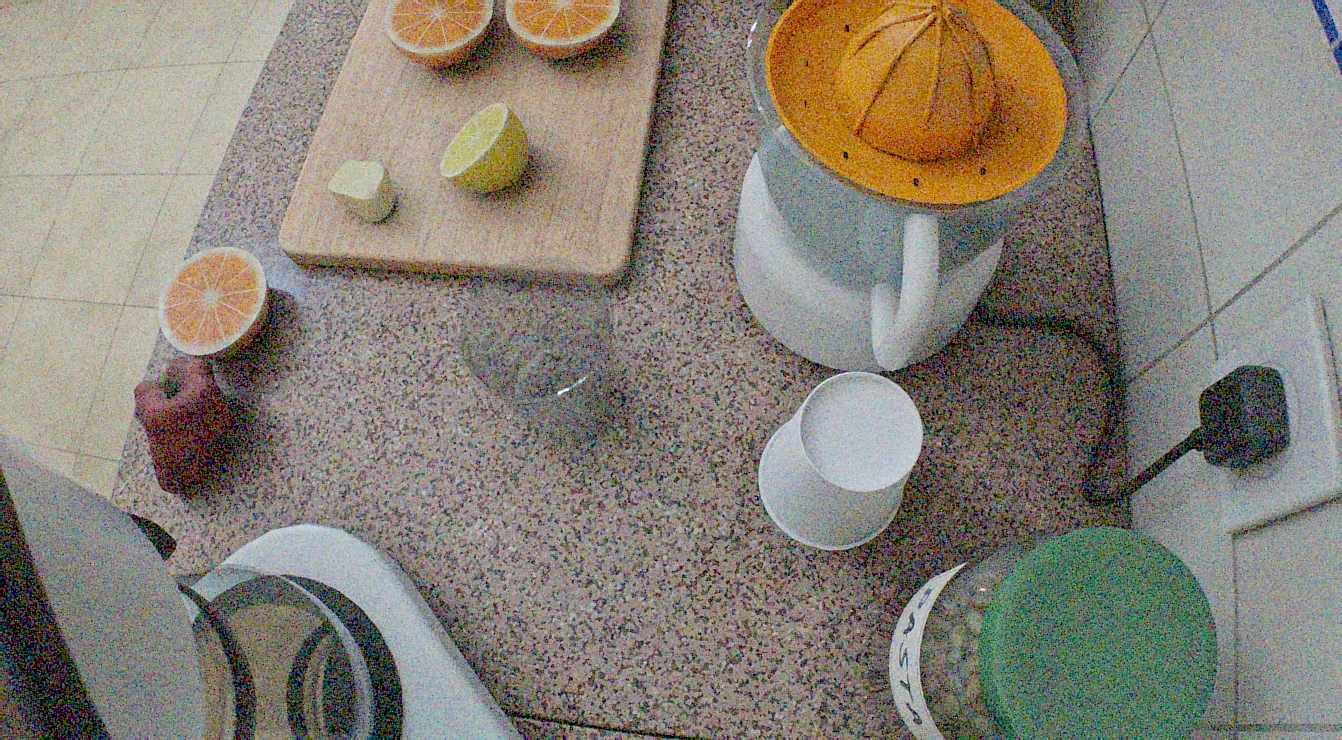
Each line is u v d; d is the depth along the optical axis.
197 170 1.641
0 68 1.836
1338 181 0.268
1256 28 0.324
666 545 0.438
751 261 0.433
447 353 0.482
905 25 0.302
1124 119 0.480
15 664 0.106
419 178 0.507
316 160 0.516
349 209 0.493
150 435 0.409
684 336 0.482
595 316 0.488
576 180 0.502
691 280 0.495
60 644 0.119
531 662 0.417
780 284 0.415
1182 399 0.393
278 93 0.563
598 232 0.488
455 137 0.500
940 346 0.453
